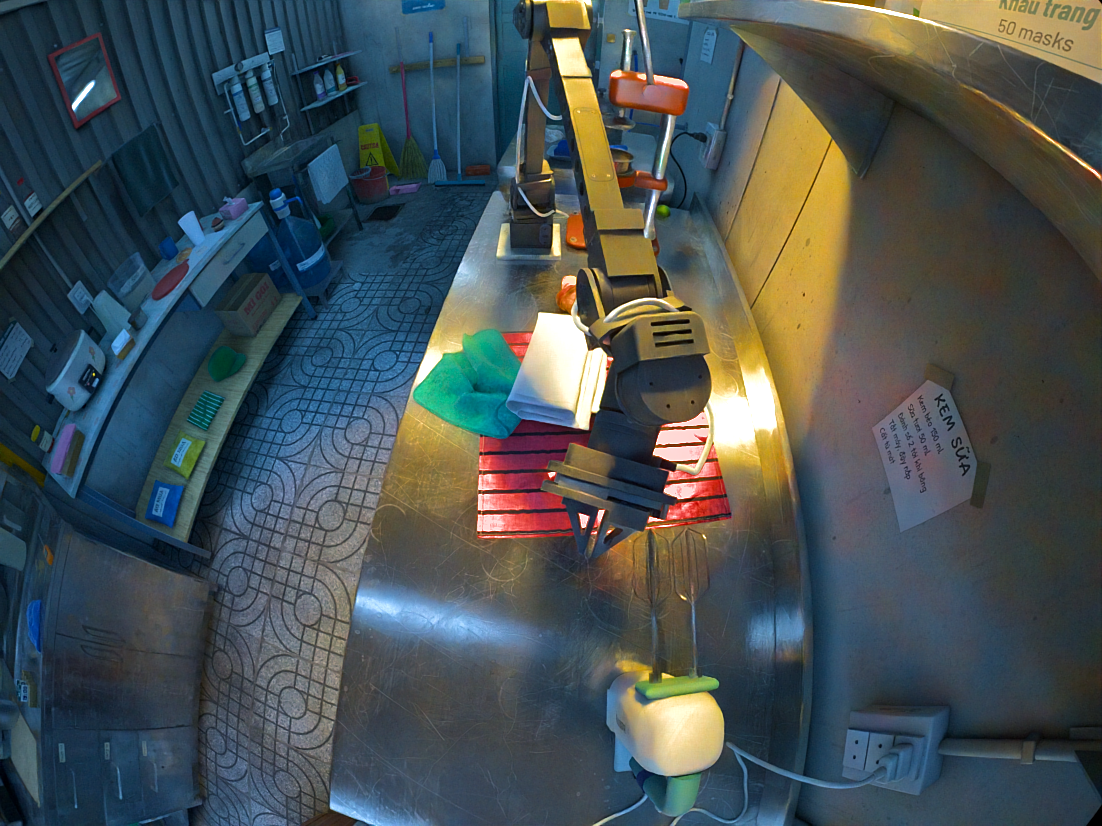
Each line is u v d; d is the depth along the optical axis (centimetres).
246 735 76.0
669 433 57.6
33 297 40.5
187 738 58.5
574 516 30.3
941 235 20.8
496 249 83.2
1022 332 12.3
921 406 25.5
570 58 29.3
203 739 67.7
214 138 116.8
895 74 7.7
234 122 124.5
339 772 28.5
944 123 11.1
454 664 39.2
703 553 47.3
